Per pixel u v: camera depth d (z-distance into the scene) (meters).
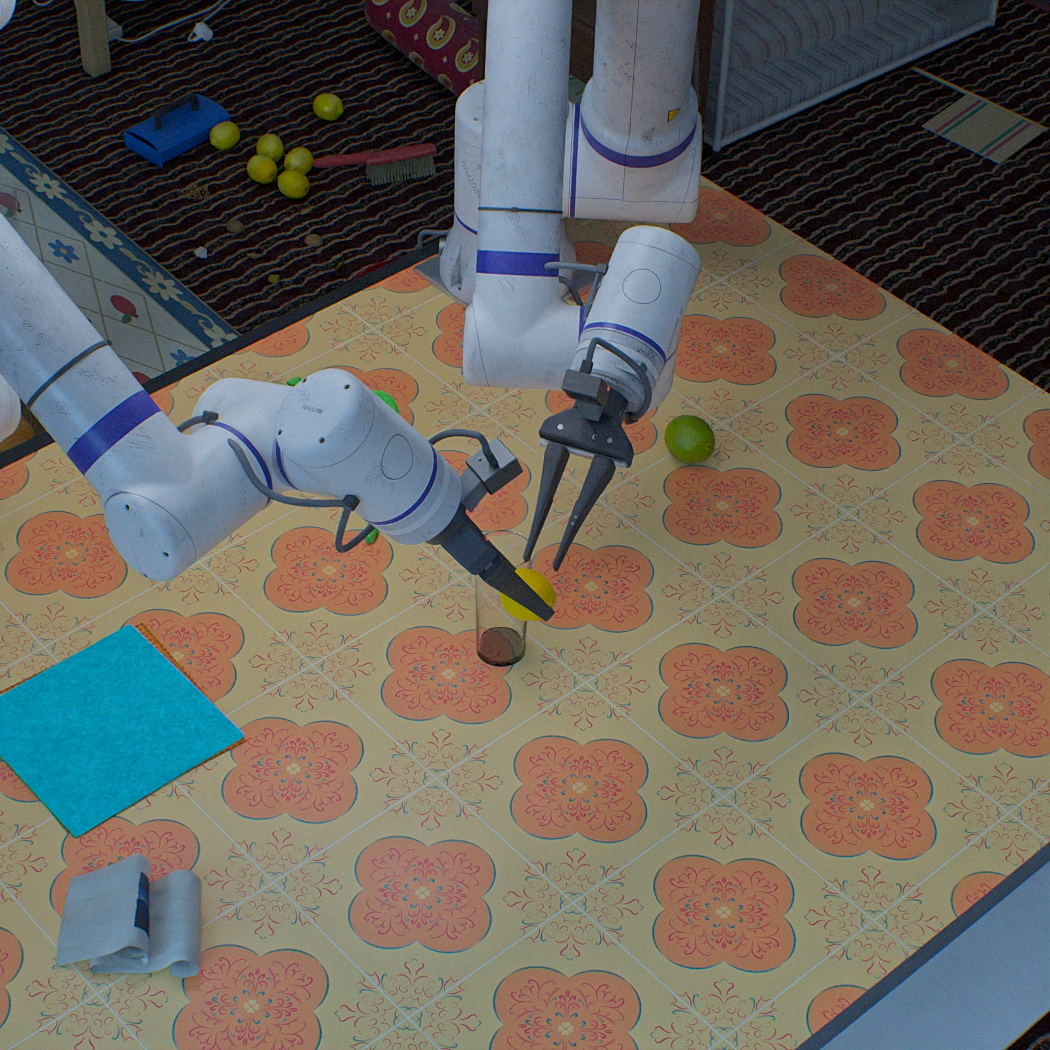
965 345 3.141
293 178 4.810
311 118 5.094
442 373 3.063
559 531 2.833
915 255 4.755
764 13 5.167
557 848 2.452
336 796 2.499
